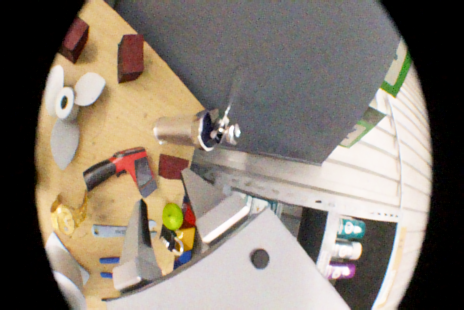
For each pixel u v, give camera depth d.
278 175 0.853
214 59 0.262
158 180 0.292
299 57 0.186
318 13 0.085
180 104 0.323
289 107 0.346
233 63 0.263
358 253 0.235
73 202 0.072
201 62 0.277
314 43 0.141
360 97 0.164
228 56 0.246
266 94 0.334
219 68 0.288
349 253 0.258
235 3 0.124
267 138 0.602
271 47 0.193
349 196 0.604
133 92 0.184
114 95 0.143
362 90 0.145
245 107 0.428
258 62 0.241
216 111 0.207
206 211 0.056
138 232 0.052
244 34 0.183
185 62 0.280
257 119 0.476
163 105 0.270
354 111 0.212
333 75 0.174
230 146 0.899
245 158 1.019
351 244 0.270
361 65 0.103
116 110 0.157
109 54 0.098
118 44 0.106
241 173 1.006
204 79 0.340
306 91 0.260
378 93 0.179
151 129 0.250
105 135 0.143
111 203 0.166
